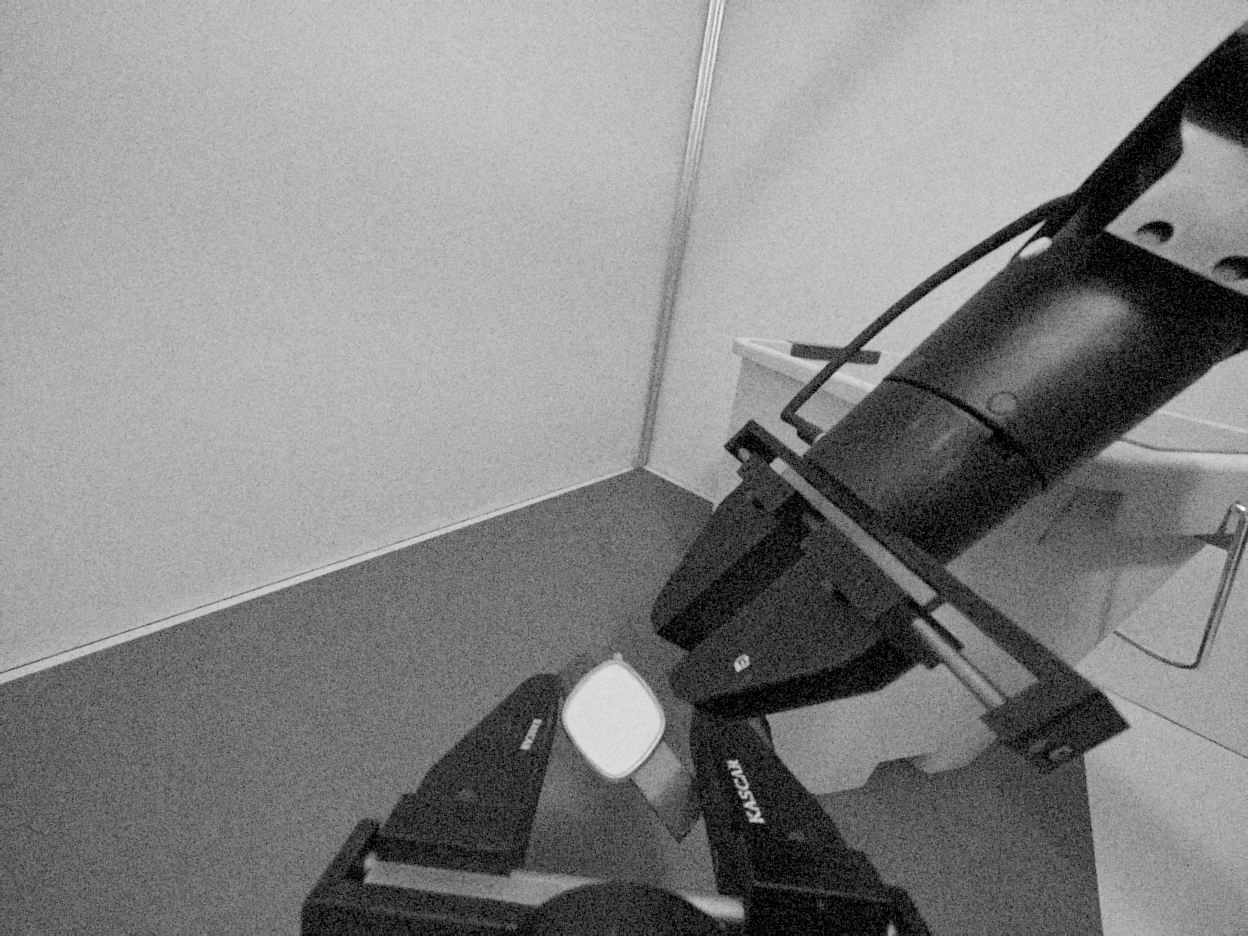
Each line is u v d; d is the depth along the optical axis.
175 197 0.337
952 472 0.116
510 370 0.621
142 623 0.425
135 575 0.407
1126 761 0.416
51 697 0.353
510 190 0.523
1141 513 0.193
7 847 0.268
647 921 0.083
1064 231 0.140
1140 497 0.187
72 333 0.326
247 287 0.387
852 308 0.597
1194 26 0.366
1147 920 0.303
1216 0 0.356
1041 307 0.112
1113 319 0.104
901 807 0.352
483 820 0.110
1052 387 0.108
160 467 0.391
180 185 0.337
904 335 0.561
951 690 0.301
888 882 0.305
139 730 0.338
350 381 0.476
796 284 0.642
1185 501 0.196
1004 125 0.456
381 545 0.579
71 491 0.357
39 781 0.301
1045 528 0.224
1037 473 0.117
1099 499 0.205
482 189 0.499
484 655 0.440
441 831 0.106
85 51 0.286
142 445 0.377
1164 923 0.302
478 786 0.127
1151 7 0.378
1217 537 0.251
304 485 0.483
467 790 0.118
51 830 0.278
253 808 0.301
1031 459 0.113
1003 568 0.235
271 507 0.467
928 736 0.335
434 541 0.606
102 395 0.349
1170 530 0.205
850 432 0.136
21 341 0.311
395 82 0.406
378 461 0.533
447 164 0.463
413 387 0.529
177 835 0.283
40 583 0.364
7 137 0.278
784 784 0.139
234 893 0.261
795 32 0.571
